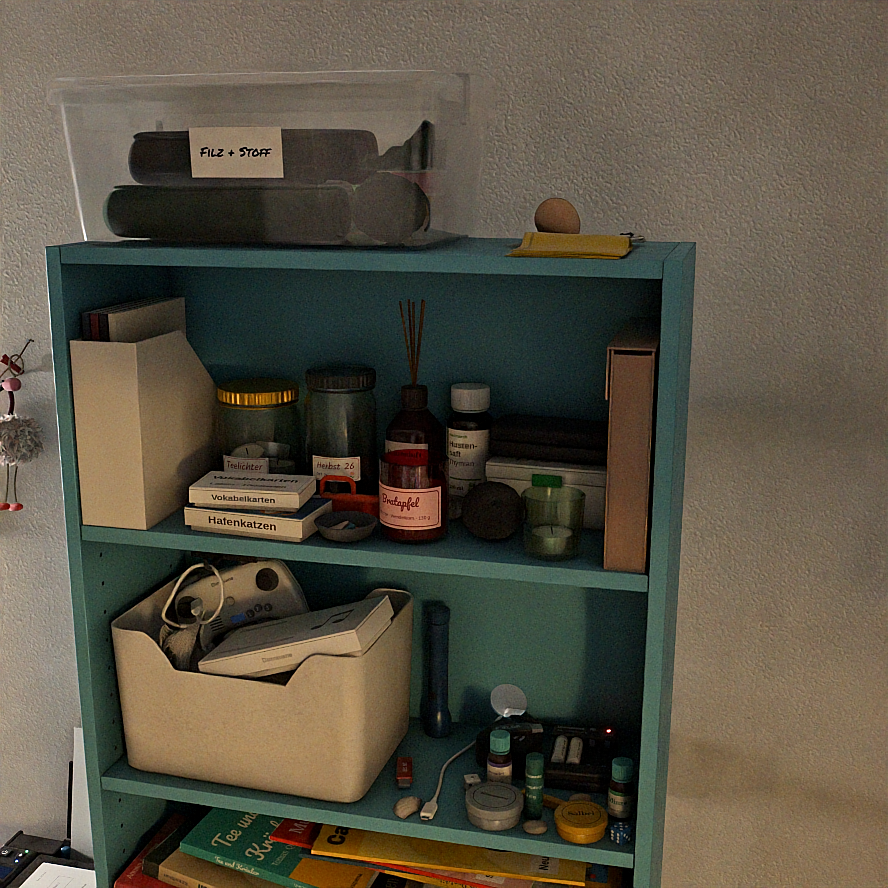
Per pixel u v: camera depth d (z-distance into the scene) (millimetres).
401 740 1323
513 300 1249
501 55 1453
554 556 1099
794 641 1530
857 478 1462
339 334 1307
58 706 1852
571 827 1127
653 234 1457
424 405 1245
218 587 1329
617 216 1463
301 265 1062
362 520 1168
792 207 1408
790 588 1515
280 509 1148
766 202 1415
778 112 1388
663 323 992
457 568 1093
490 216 1503
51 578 1799
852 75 1358
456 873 1172
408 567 1105
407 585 1356
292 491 1140
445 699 1338
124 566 1279
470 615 1344
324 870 1268
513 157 1478
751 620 1538
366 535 1136
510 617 1333
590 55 1427
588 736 1293
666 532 1033
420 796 1217
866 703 1524
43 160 1642
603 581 1060
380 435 1322
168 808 1415
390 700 1263
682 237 1449
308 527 1141
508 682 1352
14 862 1783
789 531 1499
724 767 1594
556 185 1473
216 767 1228
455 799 1212
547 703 1345
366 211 1079
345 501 1208
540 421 1215
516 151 1476
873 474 1456
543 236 1069
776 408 1468
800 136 1388
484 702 1365
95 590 1223
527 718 1347
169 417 1204
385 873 1331
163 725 1233
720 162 1417
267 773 1212
